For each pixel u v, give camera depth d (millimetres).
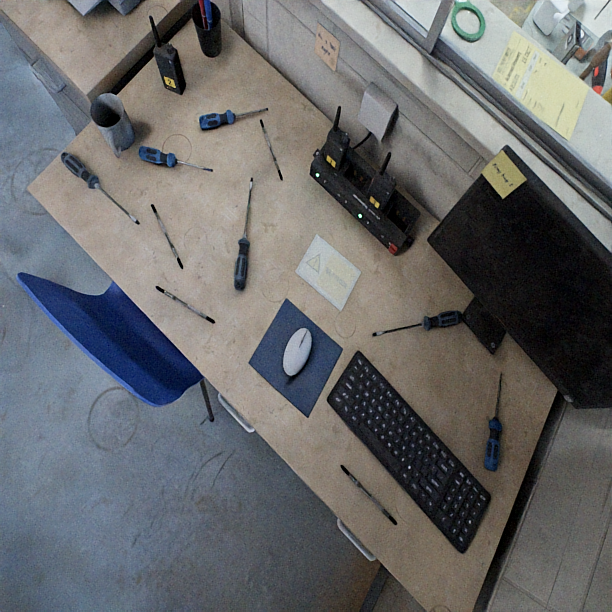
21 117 1741
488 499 843
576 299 664
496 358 946
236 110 1028
